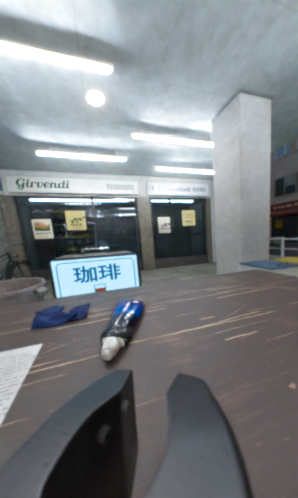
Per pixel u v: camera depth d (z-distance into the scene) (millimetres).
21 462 51
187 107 1662
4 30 989
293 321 400
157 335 372
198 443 55
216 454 51
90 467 64
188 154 2637
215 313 461
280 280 730
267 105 1602
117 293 670
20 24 966
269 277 786
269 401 216
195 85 1421
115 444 76
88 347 343
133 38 1062
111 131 1973
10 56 1128
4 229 2782
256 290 623
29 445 57
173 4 916
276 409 206
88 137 2066
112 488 71
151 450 173
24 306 584
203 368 275
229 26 1026
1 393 248
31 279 1311
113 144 2248
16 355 330
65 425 64
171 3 911
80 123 1811
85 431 65
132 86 1400
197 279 816
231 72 1322
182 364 285
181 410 69
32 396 240
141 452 172
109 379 96
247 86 1457
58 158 2550
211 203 3989
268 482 147
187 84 1407
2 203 2784
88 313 502
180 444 55
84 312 490
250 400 219
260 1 922
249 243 1729
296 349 307
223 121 1721
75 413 69
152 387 245
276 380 246
